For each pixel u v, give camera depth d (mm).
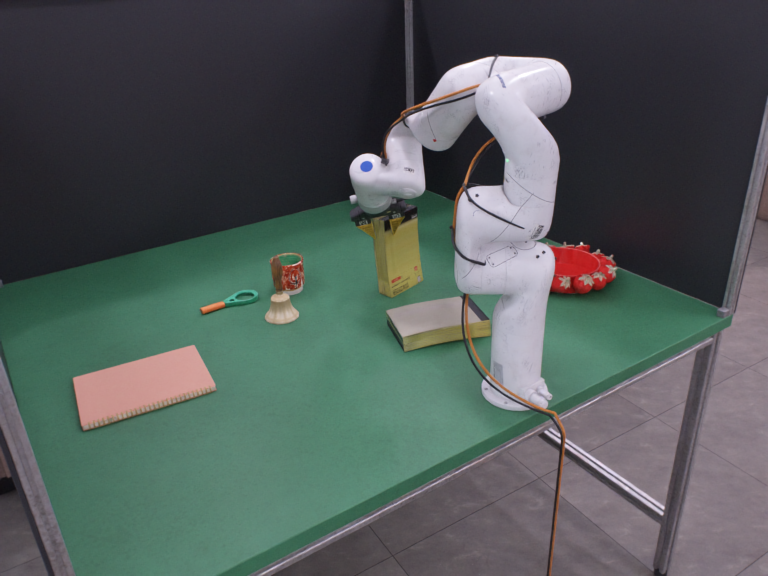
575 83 1721
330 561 1990
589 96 1695
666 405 2601
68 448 1185
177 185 1995
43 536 758
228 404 1285
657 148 1571
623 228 1718
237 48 1949
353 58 2168
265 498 1055
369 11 2140
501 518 2114
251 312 1622
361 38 2159
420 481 1104
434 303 1531
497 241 1100
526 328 1168
